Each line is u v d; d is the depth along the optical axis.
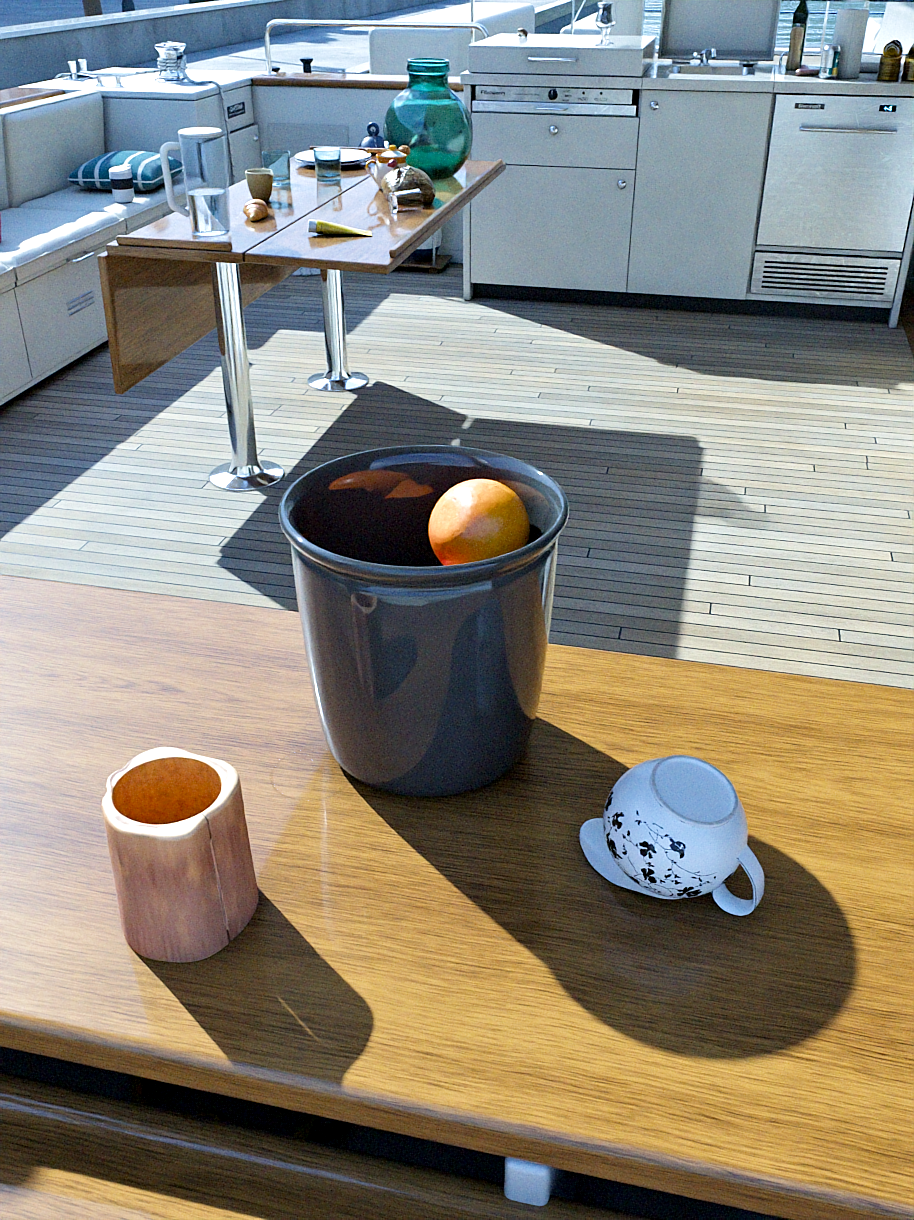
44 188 4.533
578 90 4.388
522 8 9.038
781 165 4.355
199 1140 0.624
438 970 0.650
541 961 0.656
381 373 4.096
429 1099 0.579
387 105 5.175
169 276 3.115
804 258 4.508
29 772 0.804
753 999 0.633
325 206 3.143
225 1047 0.606
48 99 4.533
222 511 3.119
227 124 5.015
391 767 0.754
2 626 0.973
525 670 0.742
